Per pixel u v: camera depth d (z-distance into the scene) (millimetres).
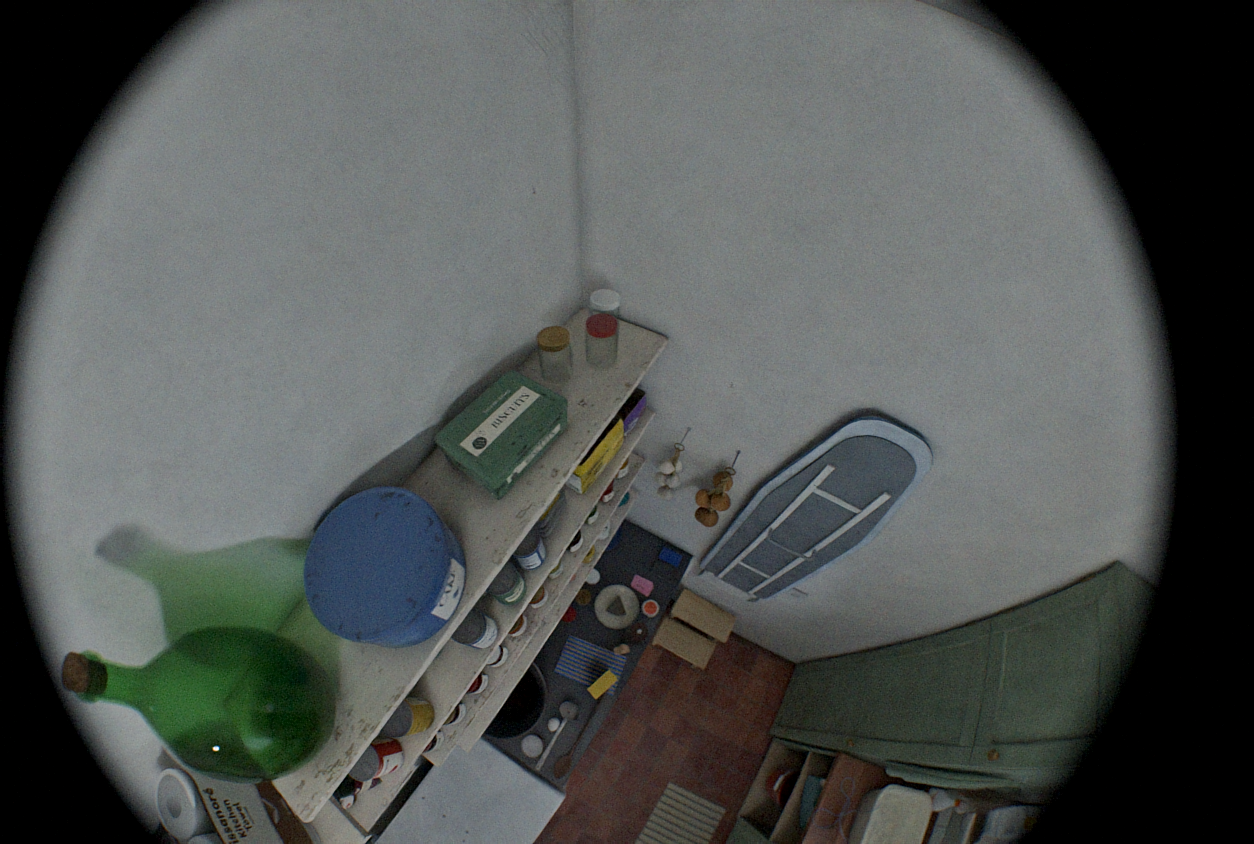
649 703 2009
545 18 387
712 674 2091
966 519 679
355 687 430
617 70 472
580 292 895
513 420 616
